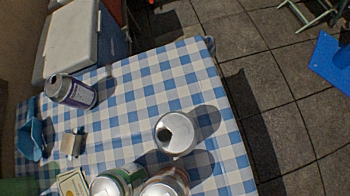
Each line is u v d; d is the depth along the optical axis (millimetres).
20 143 308
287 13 1175
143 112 323
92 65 453
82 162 311
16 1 474
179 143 184
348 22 1036
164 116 197
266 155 886
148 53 365
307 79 975
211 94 308
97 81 370
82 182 291
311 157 817
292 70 1017
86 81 376
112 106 341
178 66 342
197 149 281
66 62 414
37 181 315
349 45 768
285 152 866
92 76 376
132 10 1494
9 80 428
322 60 979
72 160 317
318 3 1166
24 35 522
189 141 183
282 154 867
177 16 1355
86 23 454
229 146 272
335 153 781
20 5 499
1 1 396
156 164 285
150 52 364
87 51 410
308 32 1084
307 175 788
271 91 1003
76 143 306
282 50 1079
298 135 879
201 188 258
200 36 353
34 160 308
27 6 542
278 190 802
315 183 758
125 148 305
